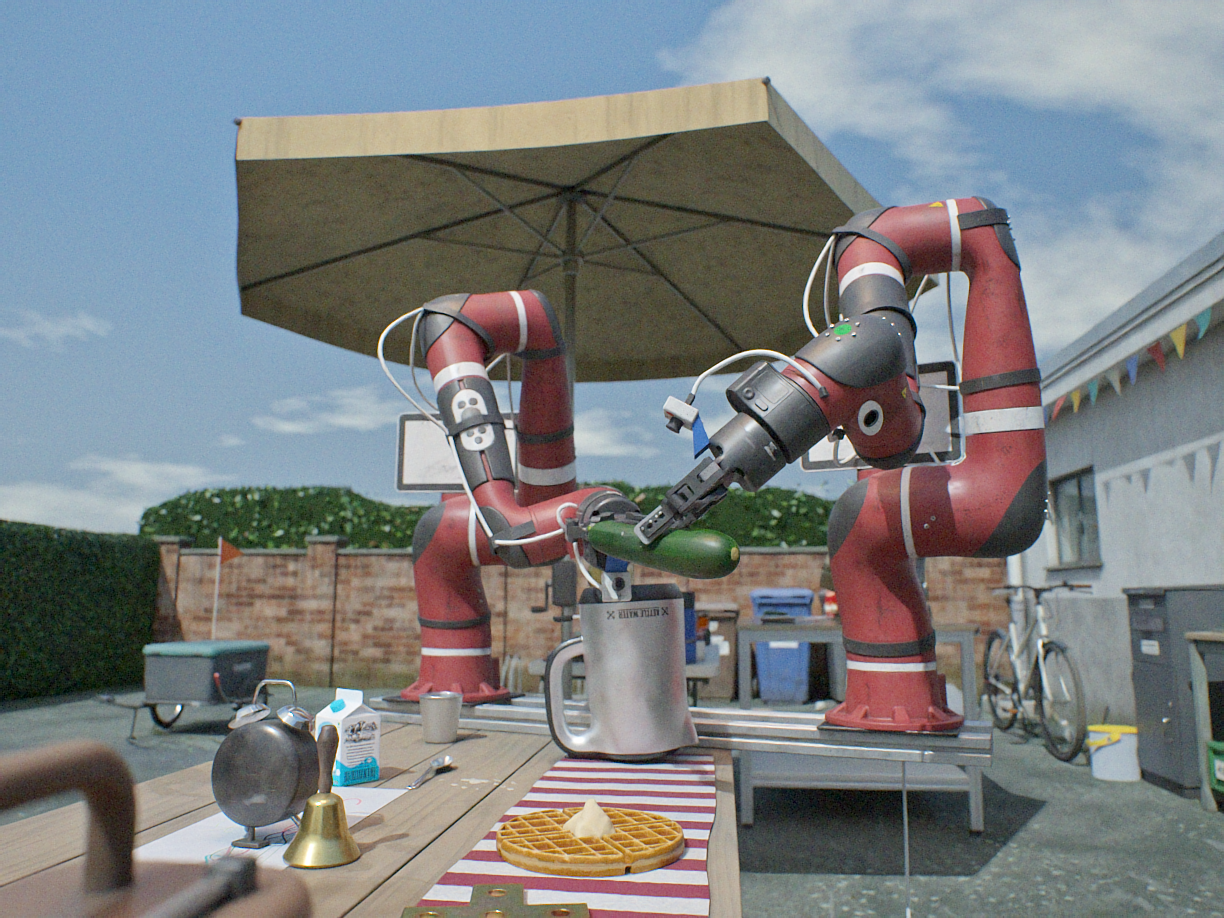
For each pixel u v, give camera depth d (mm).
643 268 3508
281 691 8622
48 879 246
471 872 725
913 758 1224
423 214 2954
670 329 3887
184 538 9592
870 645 1286
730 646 7987
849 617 1320
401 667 9013
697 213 3020
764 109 1882
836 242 1279
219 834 836
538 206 3158
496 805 978
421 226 3076
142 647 9225
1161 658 4172
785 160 2320
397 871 744
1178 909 2567
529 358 1467
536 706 1633
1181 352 4336
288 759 802
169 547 9531
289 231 2764
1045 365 6174
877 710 1266
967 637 3589
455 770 1172
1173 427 4853
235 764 811
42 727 6037
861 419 896
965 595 8416
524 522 1228
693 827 873
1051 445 6708
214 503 10192
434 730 1384
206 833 838
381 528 9790
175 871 257
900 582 1291
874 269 1158
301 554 9360
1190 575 4691
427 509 9853
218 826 865
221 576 9437
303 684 9076
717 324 3851
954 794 4184
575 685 8754
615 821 835
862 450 972
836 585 1338
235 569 9430
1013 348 1166
